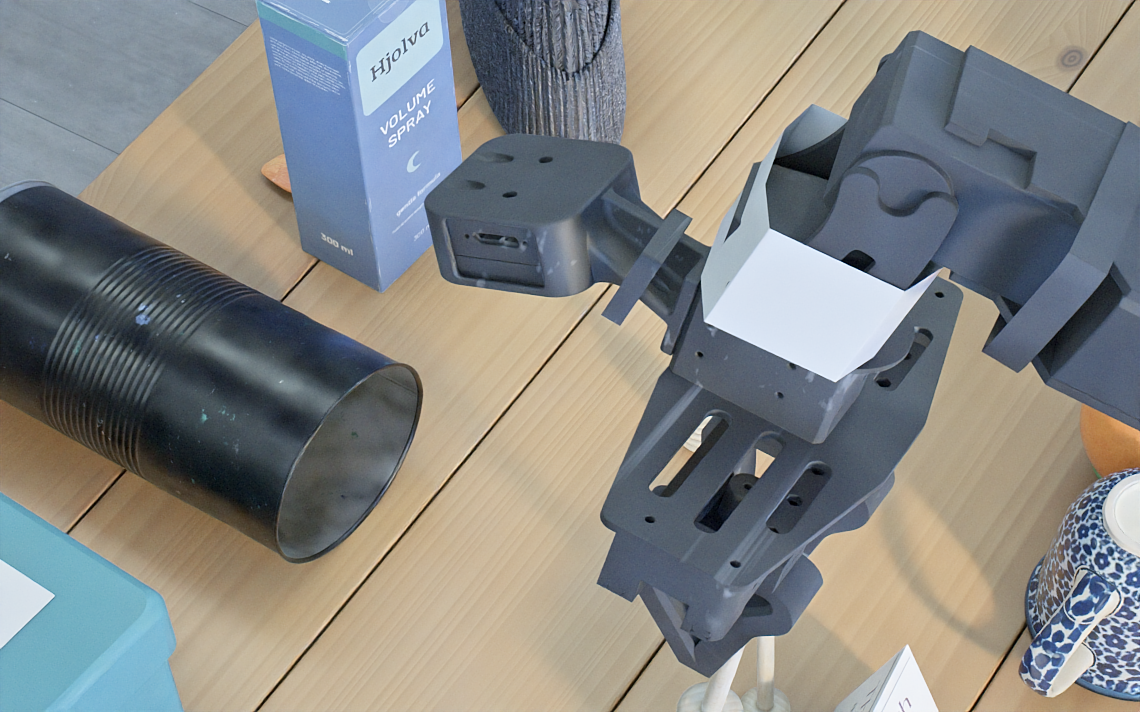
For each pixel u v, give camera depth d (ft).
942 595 3.920
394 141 4.125
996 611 3.899
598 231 2.479
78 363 3.923
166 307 3.927
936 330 2.615
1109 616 3.688
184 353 3.875
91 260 3.993
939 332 2.613
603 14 4.290
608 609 3.926
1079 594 3.679
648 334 4.261
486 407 4.177
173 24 8.177
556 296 2.476
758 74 4.626
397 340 4.270
